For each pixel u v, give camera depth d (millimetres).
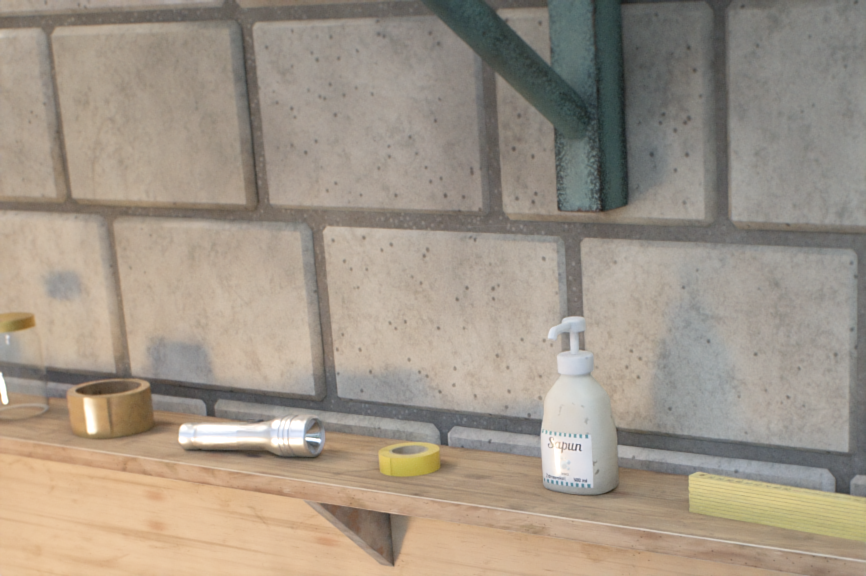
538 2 1728
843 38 1557
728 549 1570
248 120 1971
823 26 1564
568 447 1713
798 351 1675
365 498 1792
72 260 2185
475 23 1508
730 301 1700
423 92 1827
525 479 1789
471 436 1918
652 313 1752
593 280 1779
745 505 1614
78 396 2042
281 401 2071
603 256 1764
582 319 1694
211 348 2094
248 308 2043
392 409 1981
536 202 1786
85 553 2296
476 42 1528
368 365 1974
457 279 1871
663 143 1687
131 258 2125
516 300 1837
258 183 1994
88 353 2218
